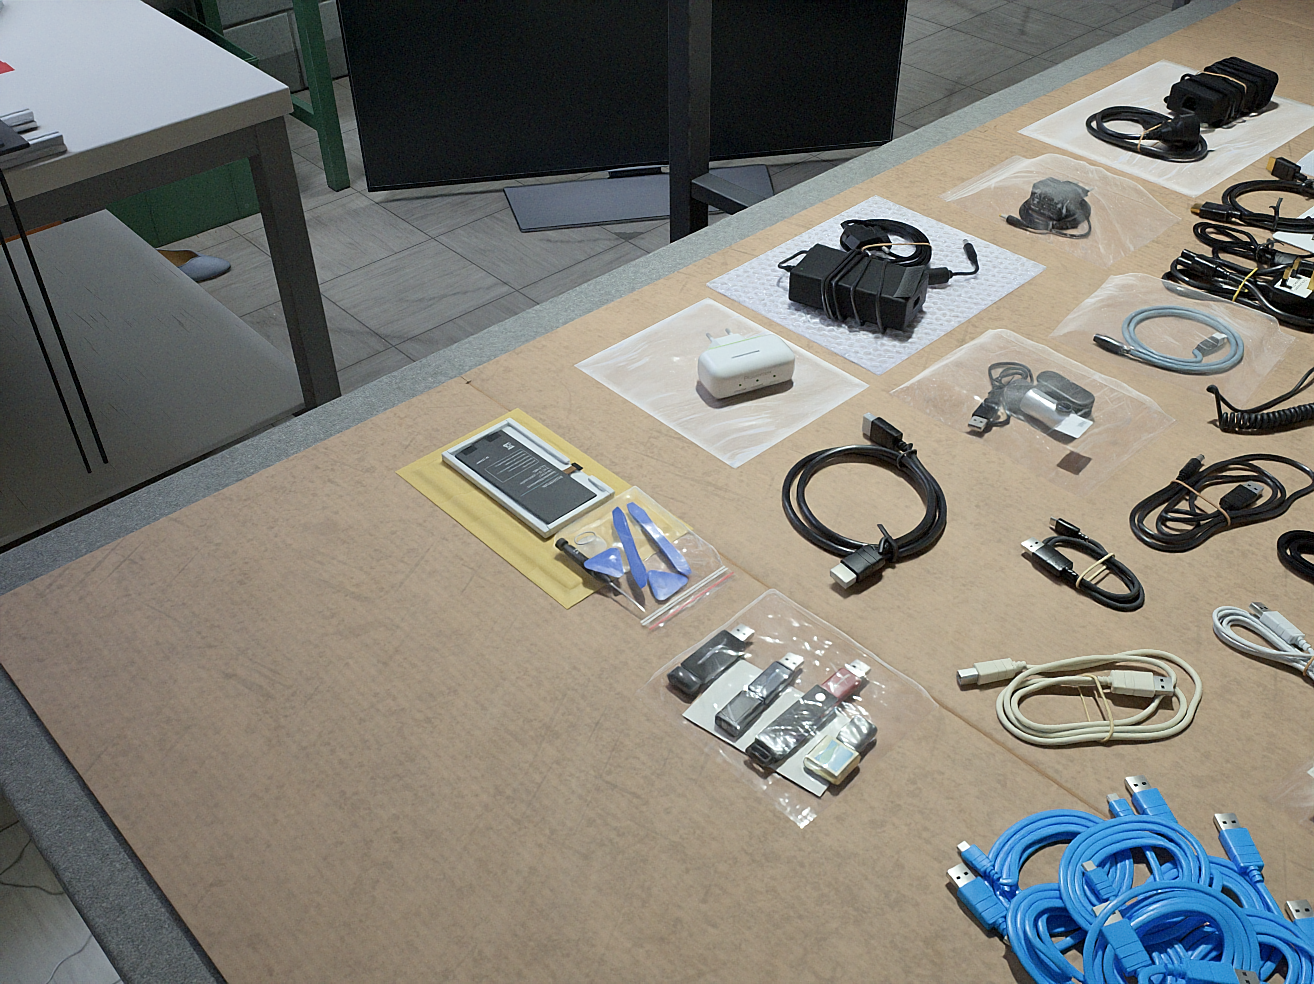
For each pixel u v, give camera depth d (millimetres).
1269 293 1182
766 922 720
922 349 1152
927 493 979
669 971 698
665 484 1012
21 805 793
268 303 2635
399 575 936
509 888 738
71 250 2337
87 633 894
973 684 851
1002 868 742
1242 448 1039
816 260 1195
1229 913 699
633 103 2906
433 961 703
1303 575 927
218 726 830
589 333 1177
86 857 764
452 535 968
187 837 766
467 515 983
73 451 1886
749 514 984
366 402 1109
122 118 1581
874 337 1167
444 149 2895
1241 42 1691
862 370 1128
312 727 829
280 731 827
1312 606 904
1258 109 1519
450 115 2848
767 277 1242
